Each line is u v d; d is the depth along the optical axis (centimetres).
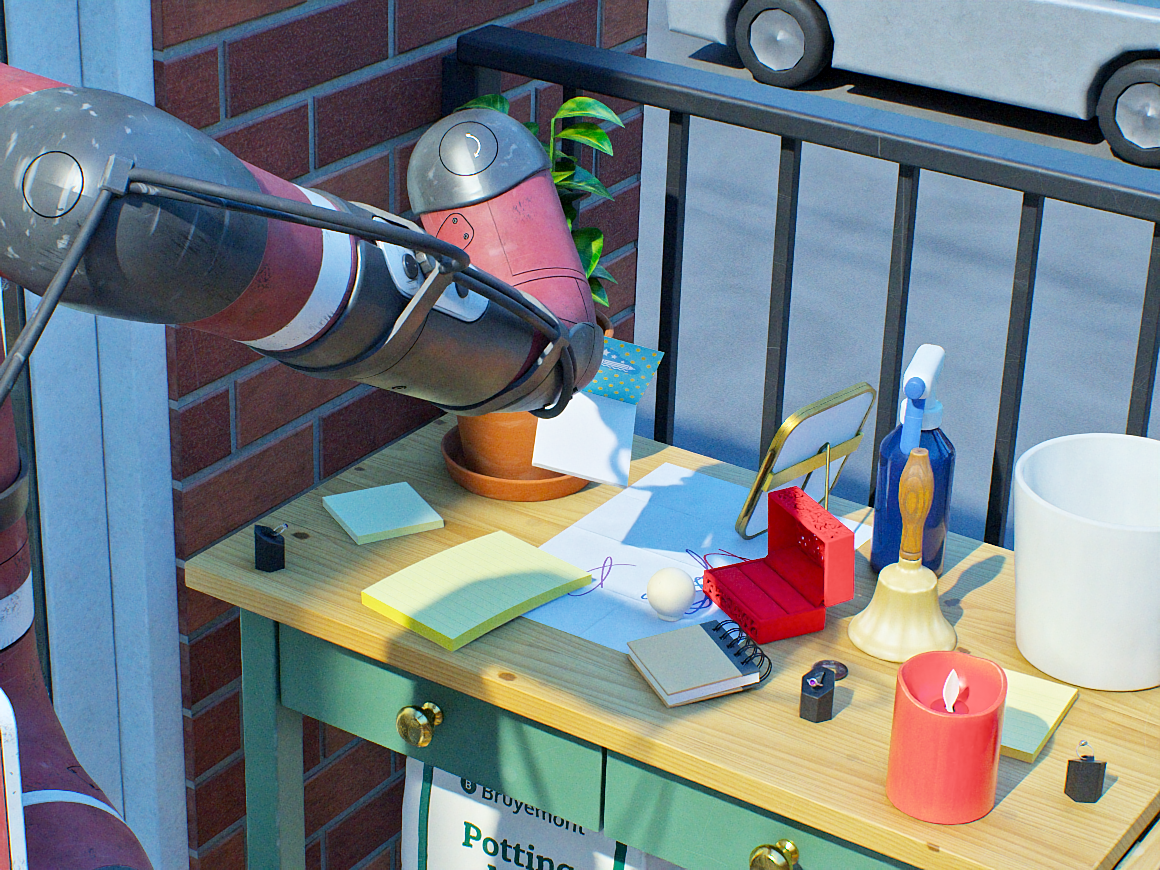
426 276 135.6
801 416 195.2
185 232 118.6
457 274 135.2
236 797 228.6
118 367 202.9
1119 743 177.6
